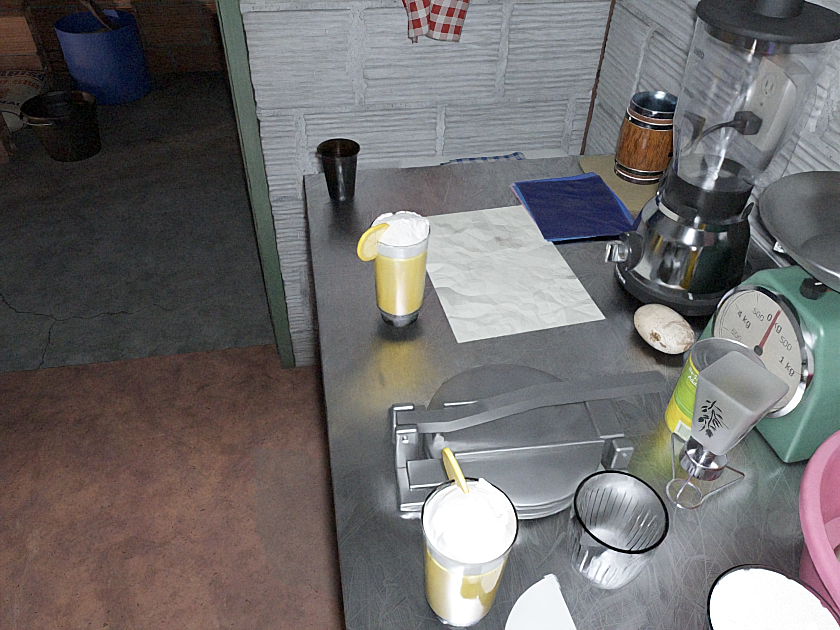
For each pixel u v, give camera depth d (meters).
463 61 1.423
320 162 1.523
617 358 0.815
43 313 2.112
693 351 0.684
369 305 0.881
